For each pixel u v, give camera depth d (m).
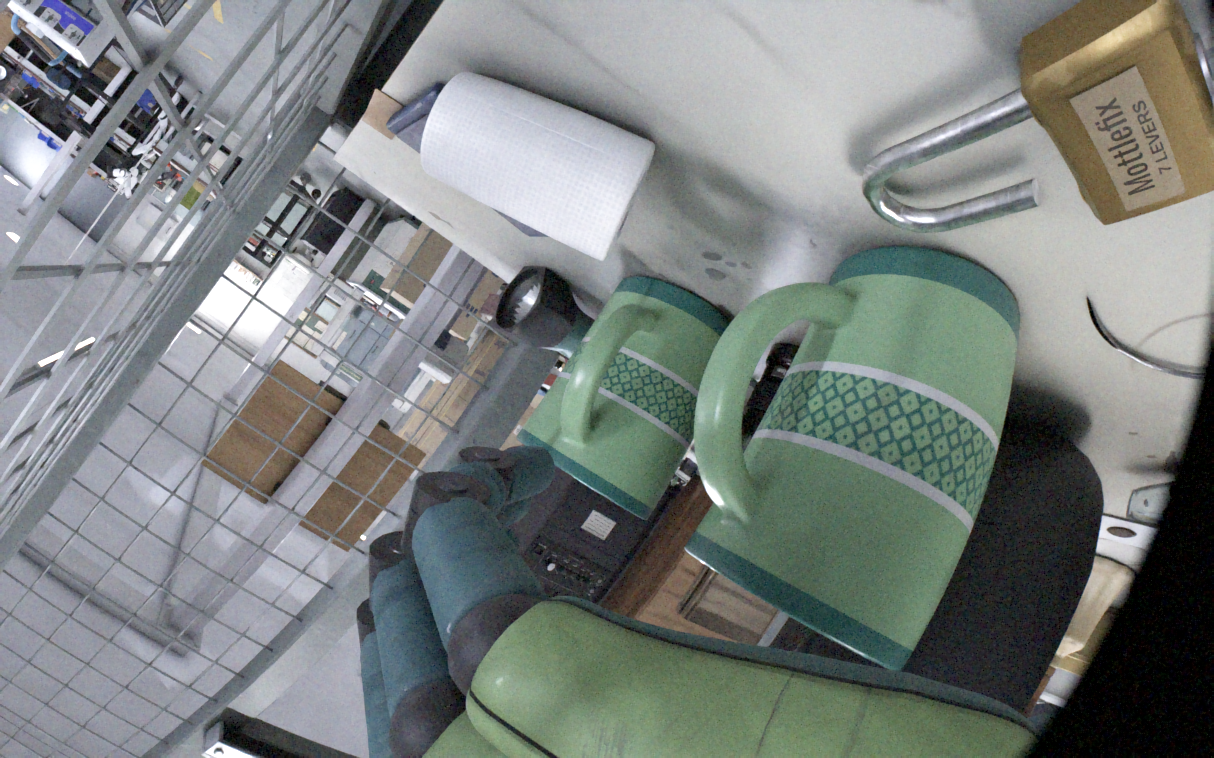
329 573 2.640
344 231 4.989
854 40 0.073
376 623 0.077
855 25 0.070
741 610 0.706
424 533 0.073
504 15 0.162
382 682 0.074
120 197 8.371
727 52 0.106
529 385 0.455
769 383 0.184
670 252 0.211
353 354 7.548
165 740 0.416
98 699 1.045
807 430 0.093
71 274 0.141
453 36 0.193
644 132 0.159
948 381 0.062
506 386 0.456
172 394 4.120
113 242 8.266
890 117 0.075
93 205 8.354
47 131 8.155
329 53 0.369
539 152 0.163
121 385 0.459
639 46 0.130
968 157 0.059
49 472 0.413
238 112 0.201
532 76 0.180
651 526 1.157
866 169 0.083
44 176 6.447
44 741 0.811
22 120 8.570
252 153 0.301
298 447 1.647
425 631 0.066
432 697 0.051
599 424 0.216
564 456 0.218
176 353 5.387
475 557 0.060
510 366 0.463
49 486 0.443
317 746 0.414
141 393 3.705
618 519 1.174
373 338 7.580
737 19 0.096
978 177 0.058
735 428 0.100
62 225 7.604
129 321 0.287
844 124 0.089
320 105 0.483
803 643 0.085
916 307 0.079
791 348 0.182
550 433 0.233
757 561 0.082
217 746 0.364
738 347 0.107
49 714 0.905
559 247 0.305
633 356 0.224
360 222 4.955
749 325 0.108
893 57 0.066
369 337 7.583
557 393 0.249
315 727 1.313
